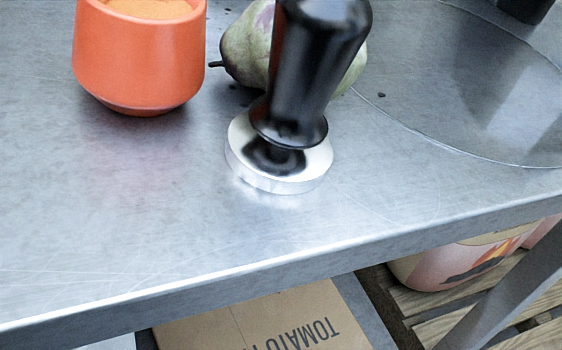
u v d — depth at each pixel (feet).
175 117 0.867
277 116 0.755
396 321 3.815
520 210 0.987
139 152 0.784
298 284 0.787
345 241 0.765
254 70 0.885
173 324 2.715
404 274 3.718
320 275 0.798
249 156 0.797
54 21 0.976
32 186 0.685
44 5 1.006
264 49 0.845
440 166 0.971
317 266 0.768
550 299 4.241
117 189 0.720
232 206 0.755
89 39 0.723
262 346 2.760
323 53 0.650
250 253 0.701
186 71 0.783
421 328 3.678
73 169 0.725
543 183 1.024
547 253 1.935
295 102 0.723
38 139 0.748
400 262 3.697
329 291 3.143
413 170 0.939
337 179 0.863
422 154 0.984
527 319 4.064
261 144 0.826
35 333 0.570
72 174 0.718
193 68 0.795
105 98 0.768
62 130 0.774
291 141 0.764
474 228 0.949
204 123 0.876
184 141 0.829
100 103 0.842
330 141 0.881
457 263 3.506
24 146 0.731
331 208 0.808
